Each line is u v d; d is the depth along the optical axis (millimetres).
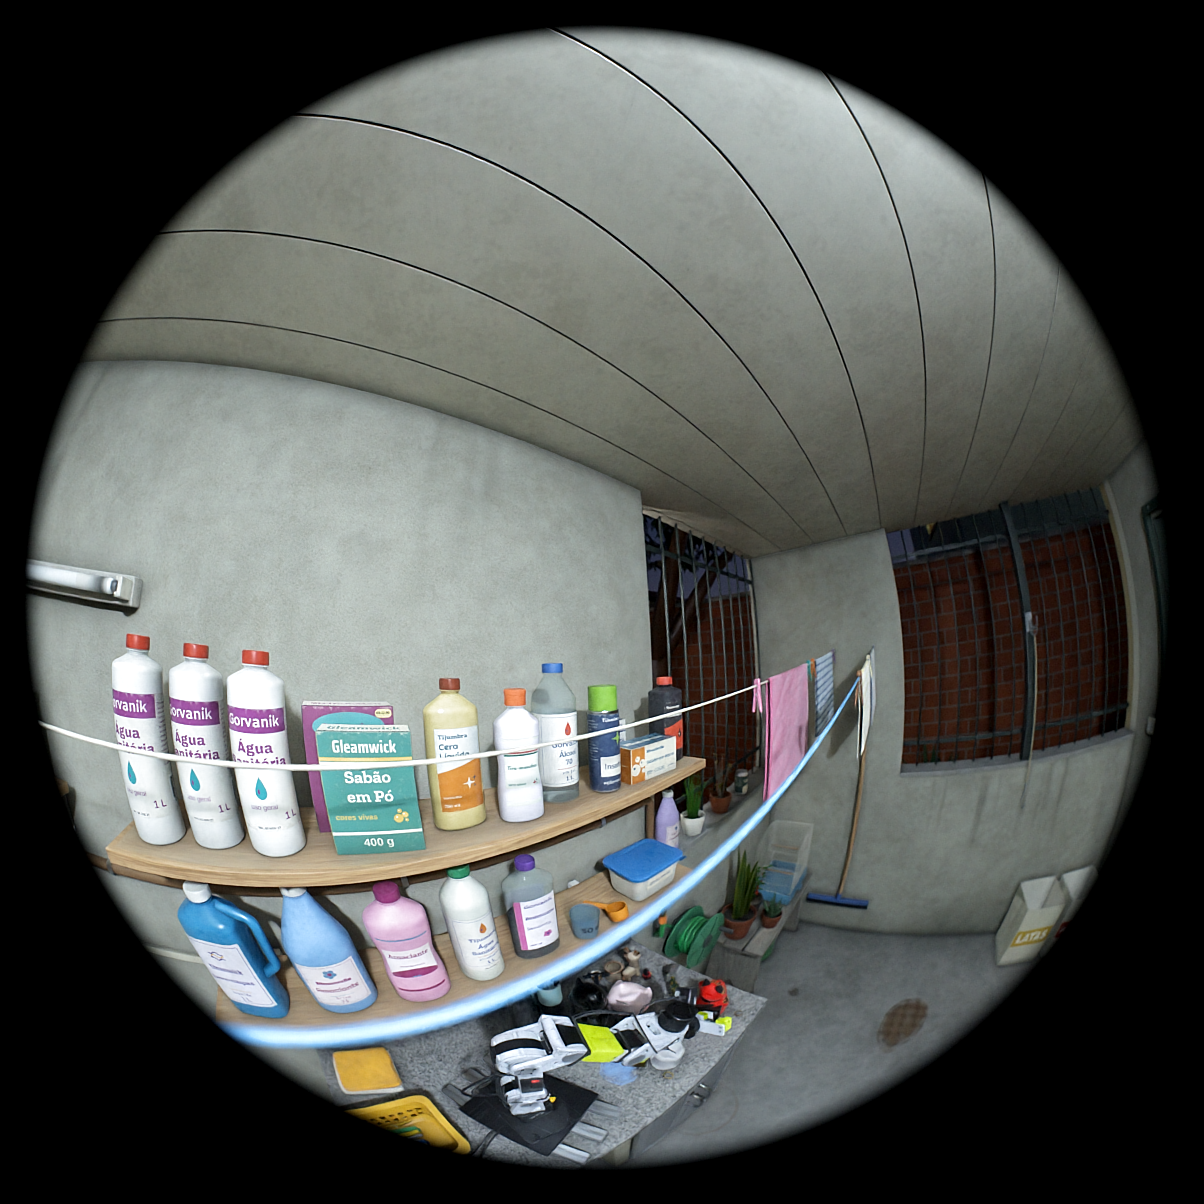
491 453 731
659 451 869
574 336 483
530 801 444
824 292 319
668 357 534
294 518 425
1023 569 716
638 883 560
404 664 543
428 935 285
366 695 484
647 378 595
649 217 252
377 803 299
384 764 204
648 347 511
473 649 643
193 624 275
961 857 671
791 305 366
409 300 345
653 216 250
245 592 354
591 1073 213
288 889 194
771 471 941
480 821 412
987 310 166
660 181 193
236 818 188
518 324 444
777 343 460
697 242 286
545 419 721
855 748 1325
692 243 289
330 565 470
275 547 398
